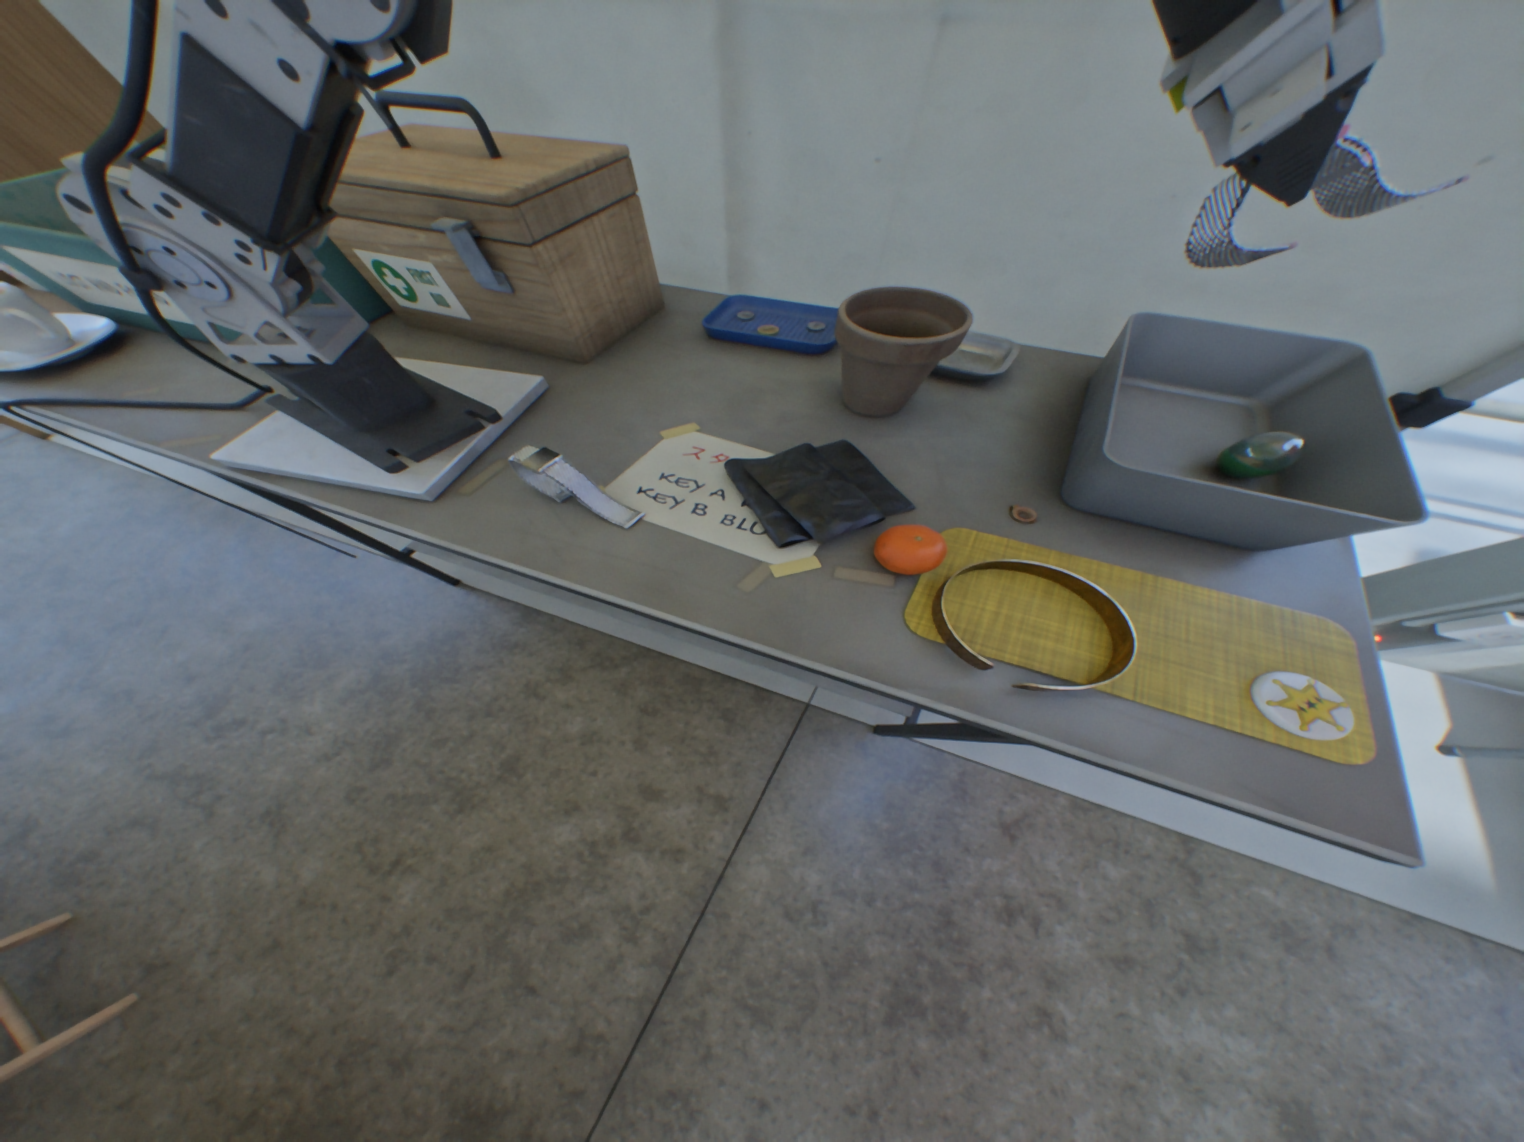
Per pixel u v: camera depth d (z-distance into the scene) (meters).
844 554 0.318
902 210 0.514
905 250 0.551
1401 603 0.601
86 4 0.607
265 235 0.225
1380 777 0.234
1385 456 0.285
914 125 0.446
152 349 0.476
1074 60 0.376
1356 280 0.437
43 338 0.445
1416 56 0.324
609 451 0.380
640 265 0.454
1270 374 0.382
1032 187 0.458
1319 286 0.452
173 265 0.237
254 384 0.369
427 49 0.174
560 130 0.561
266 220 0.219
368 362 0.326
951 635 0.264
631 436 0.391
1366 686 0.261
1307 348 0.359
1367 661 0.270
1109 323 0.556
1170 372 0.407
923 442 0.384
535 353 0.467
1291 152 0.170
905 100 0.431
